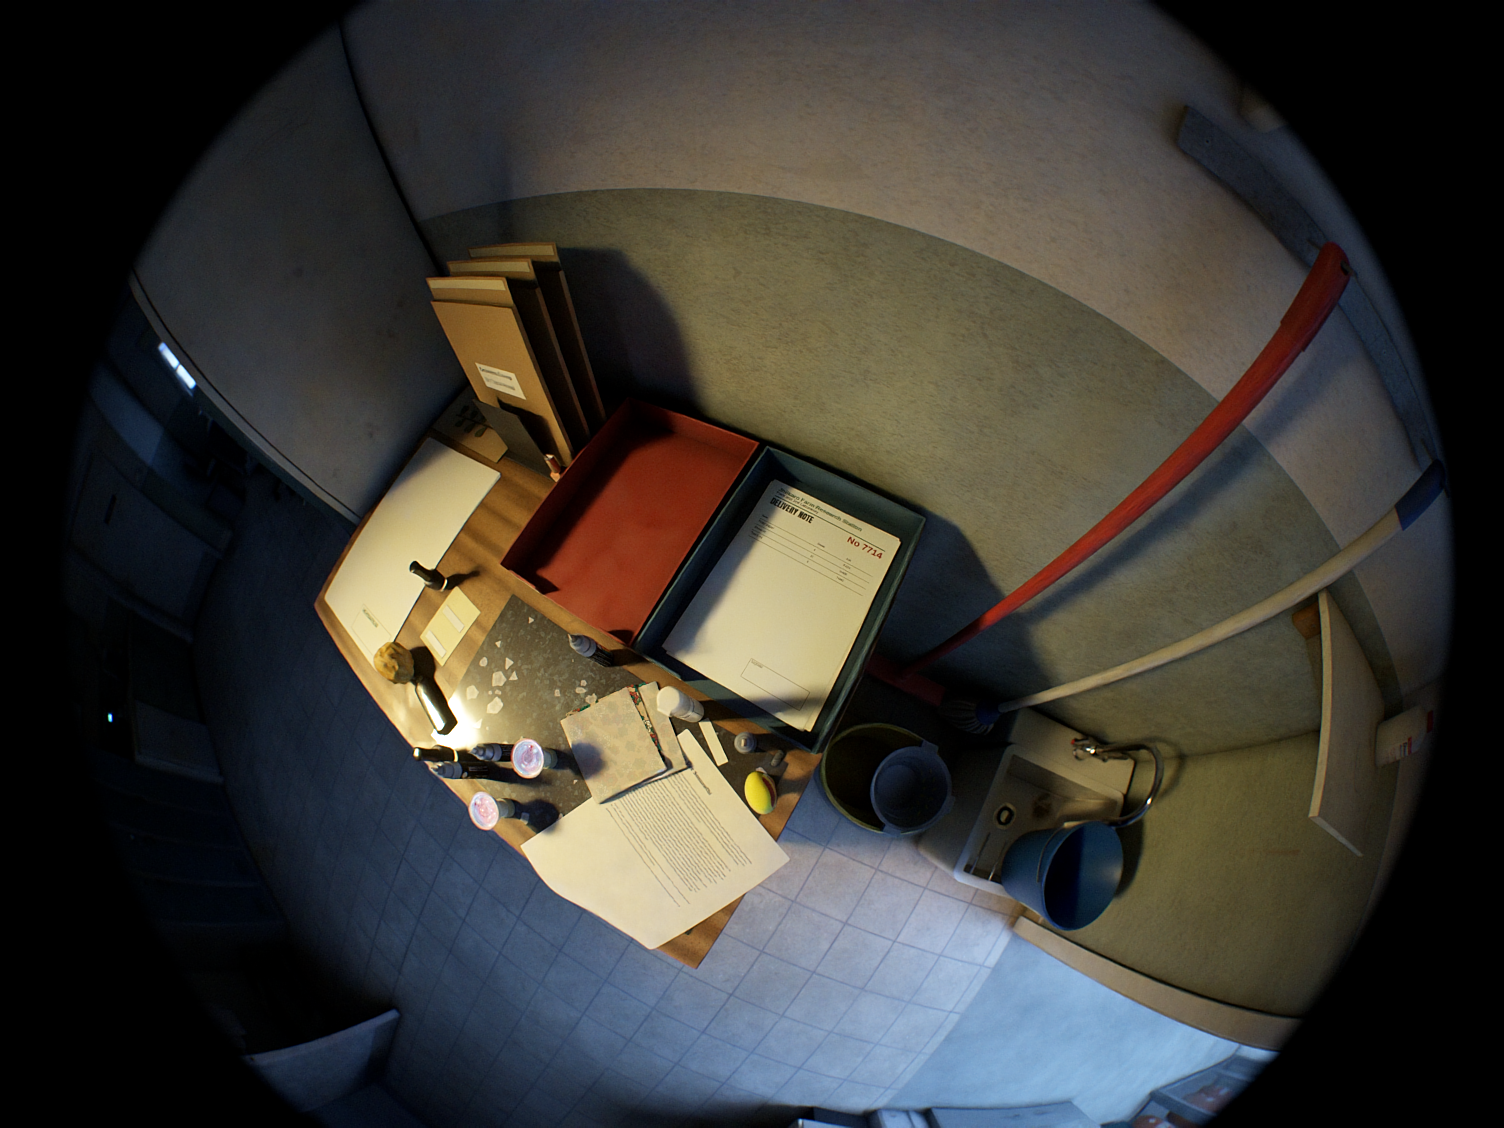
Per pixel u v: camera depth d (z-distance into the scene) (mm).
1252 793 432
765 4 115
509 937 1034
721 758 505
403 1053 651
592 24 137
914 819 979
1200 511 307
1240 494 251
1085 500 417
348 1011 678
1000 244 246
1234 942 237
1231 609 355
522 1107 650
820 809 1221
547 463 605
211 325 175
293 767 1206
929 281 315
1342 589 167
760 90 201
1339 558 131
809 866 1153
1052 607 624
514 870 1138
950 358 377
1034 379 339
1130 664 493
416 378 671
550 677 548
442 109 224
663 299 487
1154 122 71
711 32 149
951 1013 892
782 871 1150
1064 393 329
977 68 118
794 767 500
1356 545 105
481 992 917
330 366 467
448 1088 608
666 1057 863
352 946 886
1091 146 126
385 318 527
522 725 523
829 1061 848
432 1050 716
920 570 761
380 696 536
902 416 482
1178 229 131
